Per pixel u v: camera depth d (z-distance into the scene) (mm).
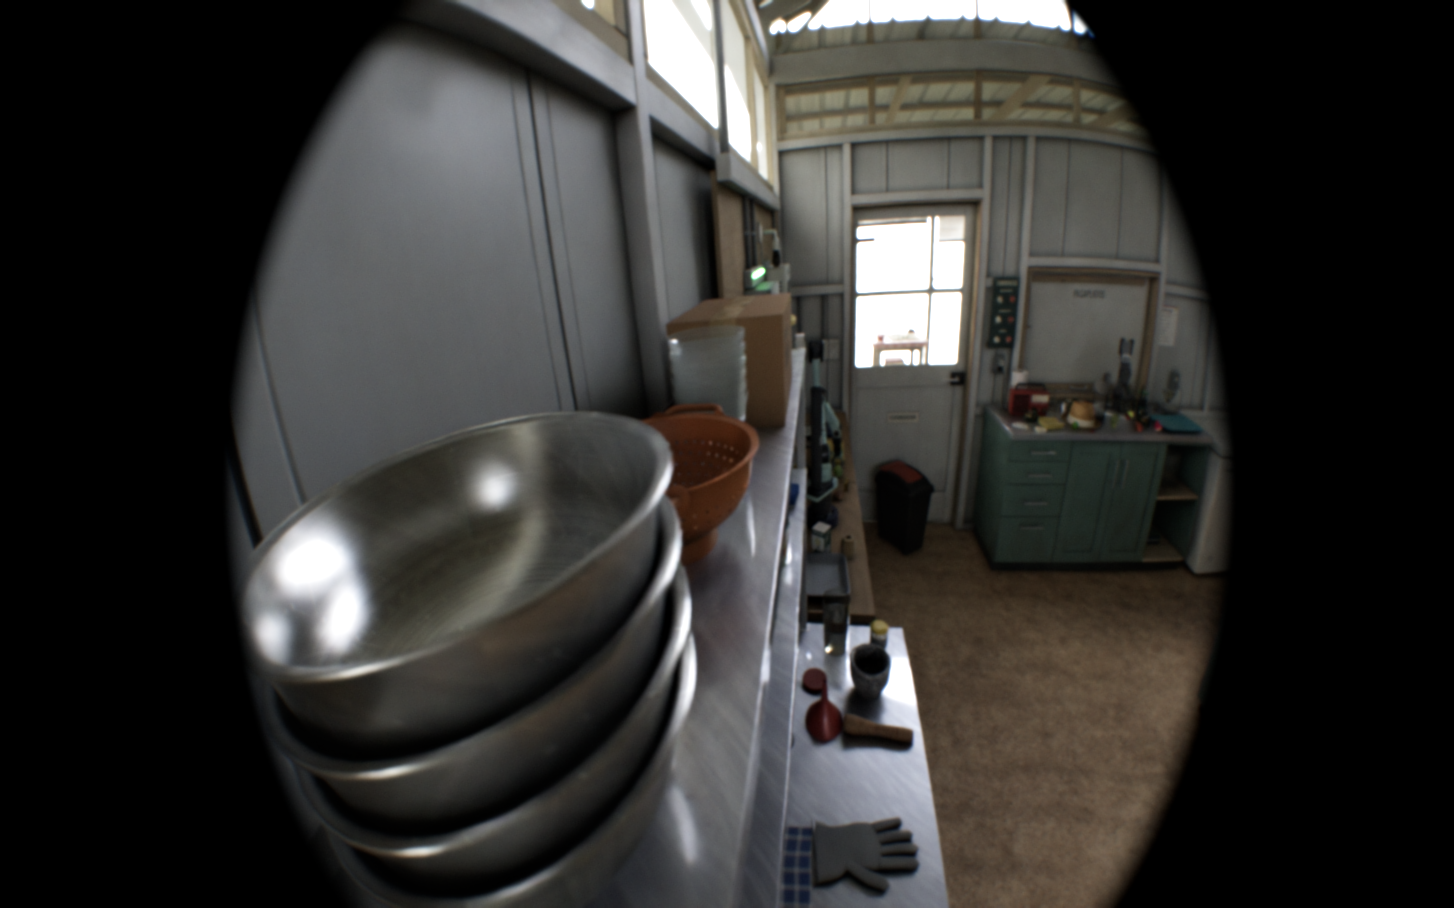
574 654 152
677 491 375
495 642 127
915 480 3472
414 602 241
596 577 150
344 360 318
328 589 202
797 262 3407
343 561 214
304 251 276
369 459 343
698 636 373
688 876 225
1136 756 1937
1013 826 1828
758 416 770
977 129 2825
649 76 823
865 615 1680
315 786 144
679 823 249
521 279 540
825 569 1926
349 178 307
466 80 425
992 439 3257
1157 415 2880
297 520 193
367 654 206
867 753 1205
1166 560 2941
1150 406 3096
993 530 3237
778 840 537
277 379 263
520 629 131
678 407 581
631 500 253
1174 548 3011
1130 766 1906
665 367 916
